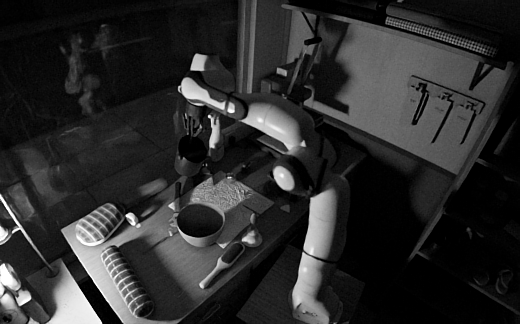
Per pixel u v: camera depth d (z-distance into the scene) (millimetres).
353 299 1148
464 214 1186
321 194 753
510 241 1074
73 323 987
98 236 1073
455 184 1163
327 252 830
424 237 1342
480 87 1146
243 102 780
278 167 744
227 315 1280
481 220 1143
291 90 1446
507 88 904
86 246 1103
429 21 1028
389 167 1659
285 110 748
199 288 1003
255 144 1681
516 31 954
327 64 1642
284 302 1133
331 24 1509
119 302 937
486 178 1276
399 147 1559
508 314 1398
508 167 982
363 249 2085
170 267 1061
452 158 1373
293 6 1400
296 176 719
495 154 1031
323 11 1321
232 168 1534
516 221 1152
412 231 1726
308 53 1693
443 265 1331
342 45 1524
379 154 1669
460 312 1427
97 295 1534
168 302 953
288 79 1597
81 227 1074
